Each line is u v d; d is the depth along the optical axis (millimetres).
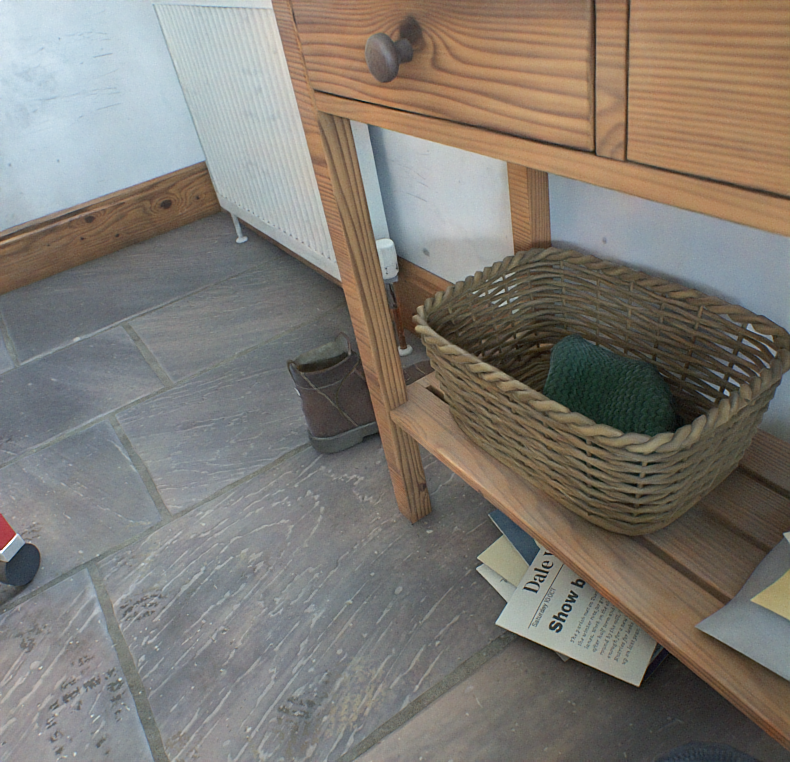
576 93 425
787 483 757
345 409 1253
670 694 830
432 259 1396
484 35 470
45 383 1690
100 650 1021
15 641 1061
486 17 460
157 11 1757
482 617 958
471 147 541
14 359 1826
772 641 585
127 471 1356
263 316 1781
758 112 336
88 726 926
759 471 777
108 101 2150
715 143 362
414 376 1326
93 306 2004
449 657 918
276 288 1898
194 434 1418
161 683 960
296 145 1410
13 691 989
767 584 626
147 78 2183
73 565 1174
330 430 1266
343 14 604
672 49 358
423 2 507
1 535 1094
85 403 1586
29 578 1154
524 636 889
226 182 1930
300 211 1574
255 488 1252
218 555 1135
